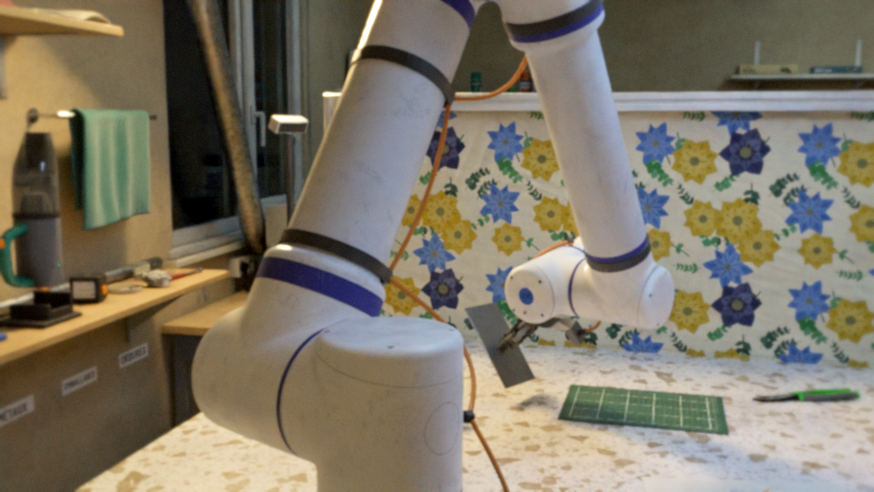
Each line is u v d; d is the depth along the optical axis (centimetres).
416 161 108.5
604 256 128.7
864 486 130.3
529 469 135.7
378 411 84.5
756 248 196.3
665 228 200.6
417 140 107.9
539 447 144.9
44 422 218.0
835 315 194.0
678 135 197.1
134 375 257.6
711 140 195.5
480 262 212.7
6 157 201.4
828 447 145.9
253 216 309.0
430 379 85.5
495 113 206.8
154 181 264.8
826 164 190.3
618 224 125.3
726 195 196.3
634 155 200.1
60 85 219.6
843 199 190.4
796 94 186.2
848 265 192.0
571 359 199.3
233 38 322.9
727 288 199.0
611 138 119.3
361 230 102.7
